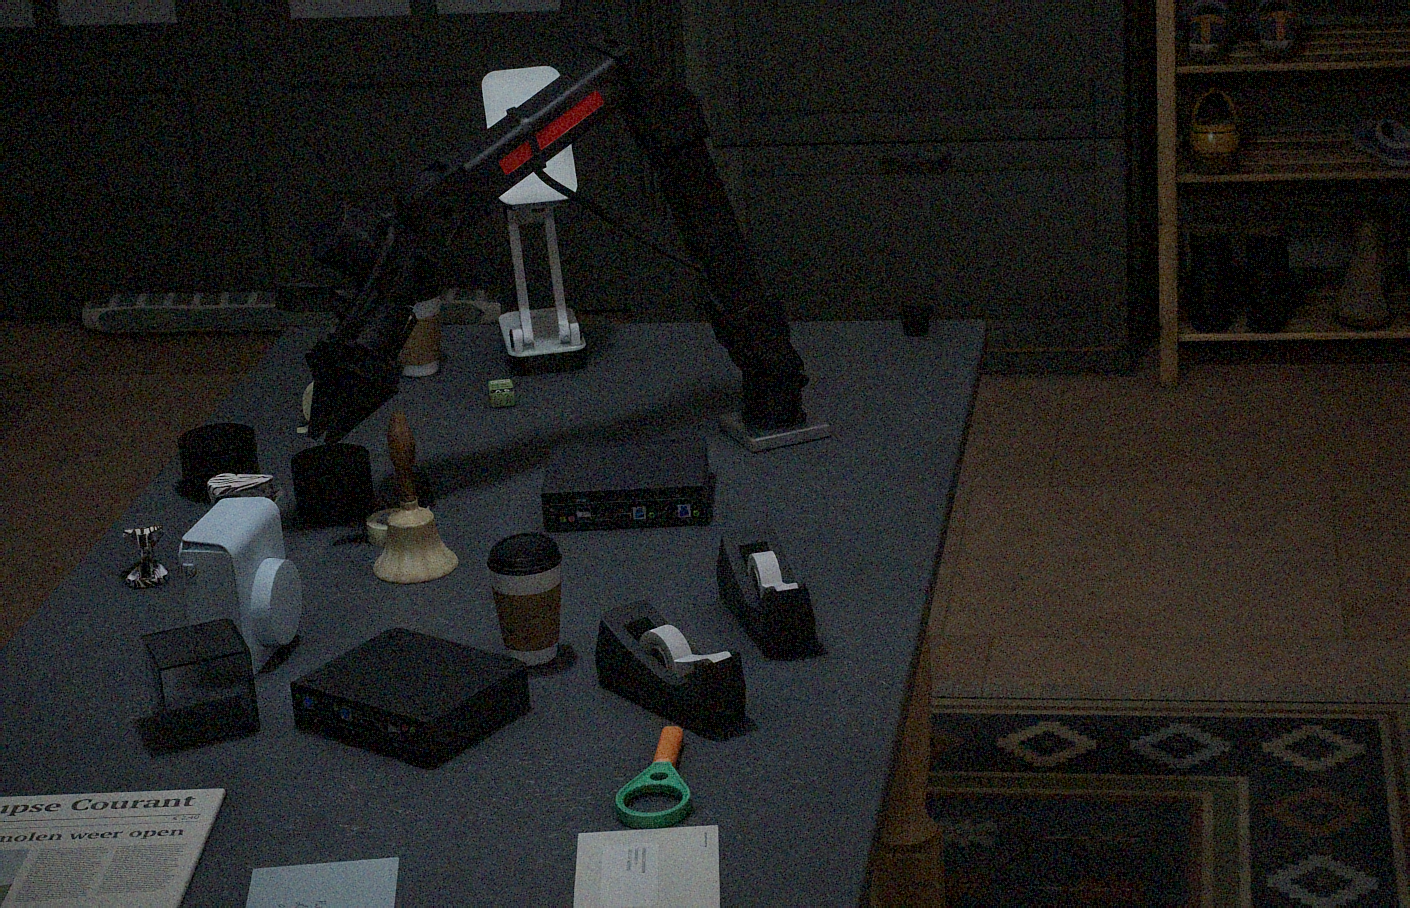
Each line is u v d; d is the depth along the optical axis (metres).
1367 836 3.786
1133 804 3.909
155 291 6.188
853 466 3.003
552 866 2.260
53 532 5.115
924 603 2.676
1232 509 4.846
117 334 6.128
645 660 2.498
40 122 6.099
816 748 2.416
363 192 6.033
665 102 2.895
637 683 2.506
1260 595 4.519
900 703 2.484
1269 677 4.251
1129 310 5.449
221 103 6.011
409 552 2.801
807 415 3.109
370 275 2.828
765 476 2.994
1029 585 4.615
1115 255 5.378
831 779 2.362
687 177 2.948
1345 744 4.028
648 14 5.653
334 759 2.458
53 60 6.040
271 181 6.053
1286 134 5.477
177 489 3.075
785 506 2.914
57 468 5.413
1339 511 4.807
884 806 2.340
